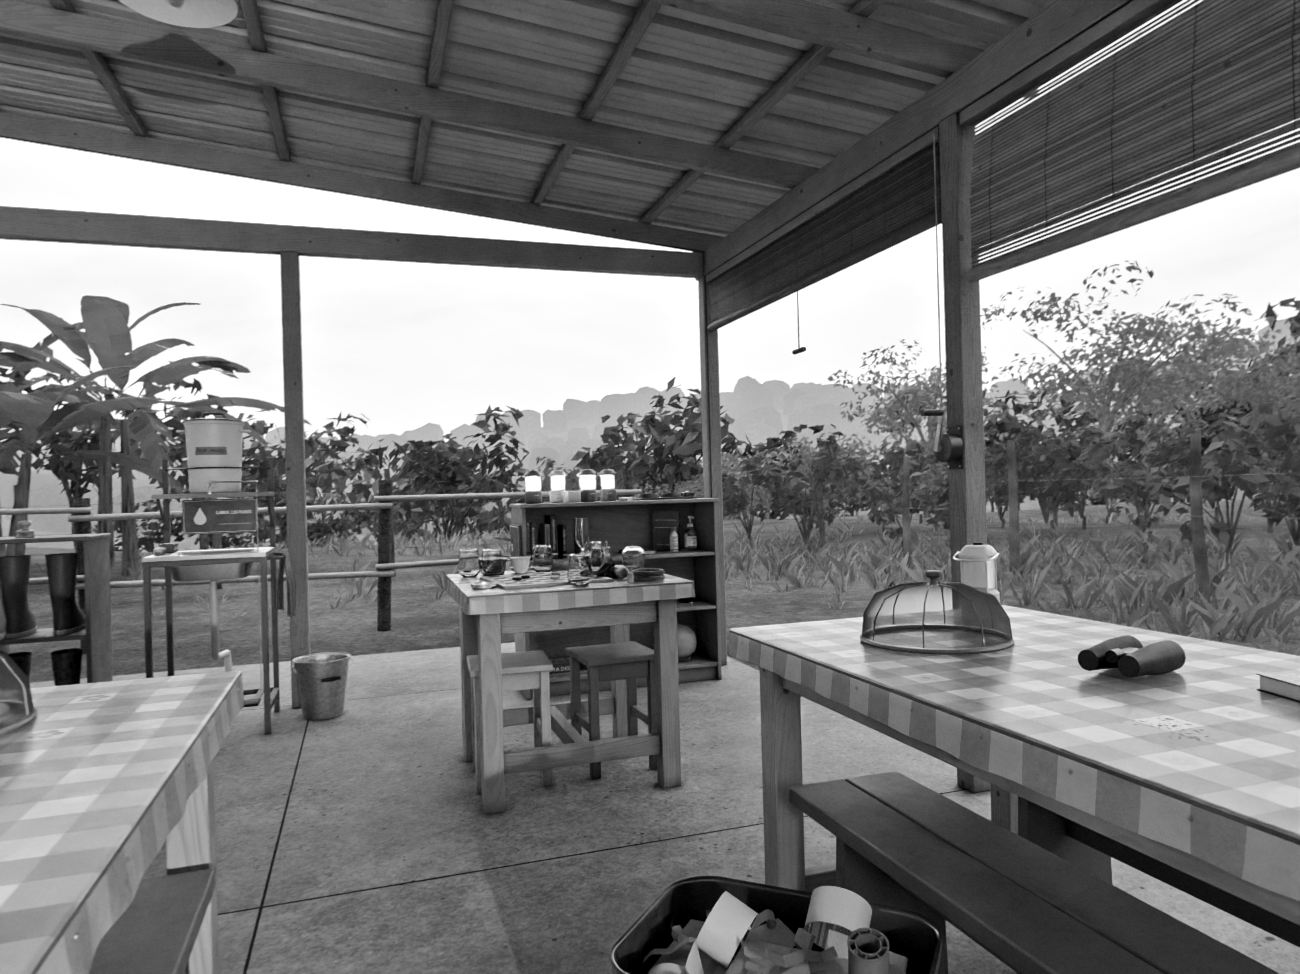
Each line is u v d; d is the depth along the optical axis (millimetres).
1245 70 2022
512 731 3878
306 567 4433
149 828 953
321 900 2305
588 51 3299
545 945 2046
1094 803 1008
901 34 2922
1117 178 2363
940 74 3008
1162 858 1007
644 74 3455
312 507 6597
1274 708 1218
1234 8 2052
